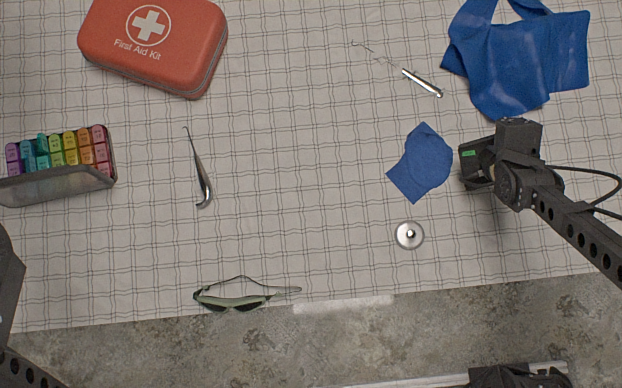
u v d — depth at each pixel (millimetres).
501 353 926
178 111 1000
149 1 950
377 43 1026
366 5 1040
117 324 931
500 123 796
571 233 636
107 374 916
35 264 948
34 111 998
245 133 993
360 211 968
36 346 923
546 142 993
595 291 946
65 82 1009
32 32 1026
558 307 940
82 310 934
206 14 946
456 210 970
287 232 961
